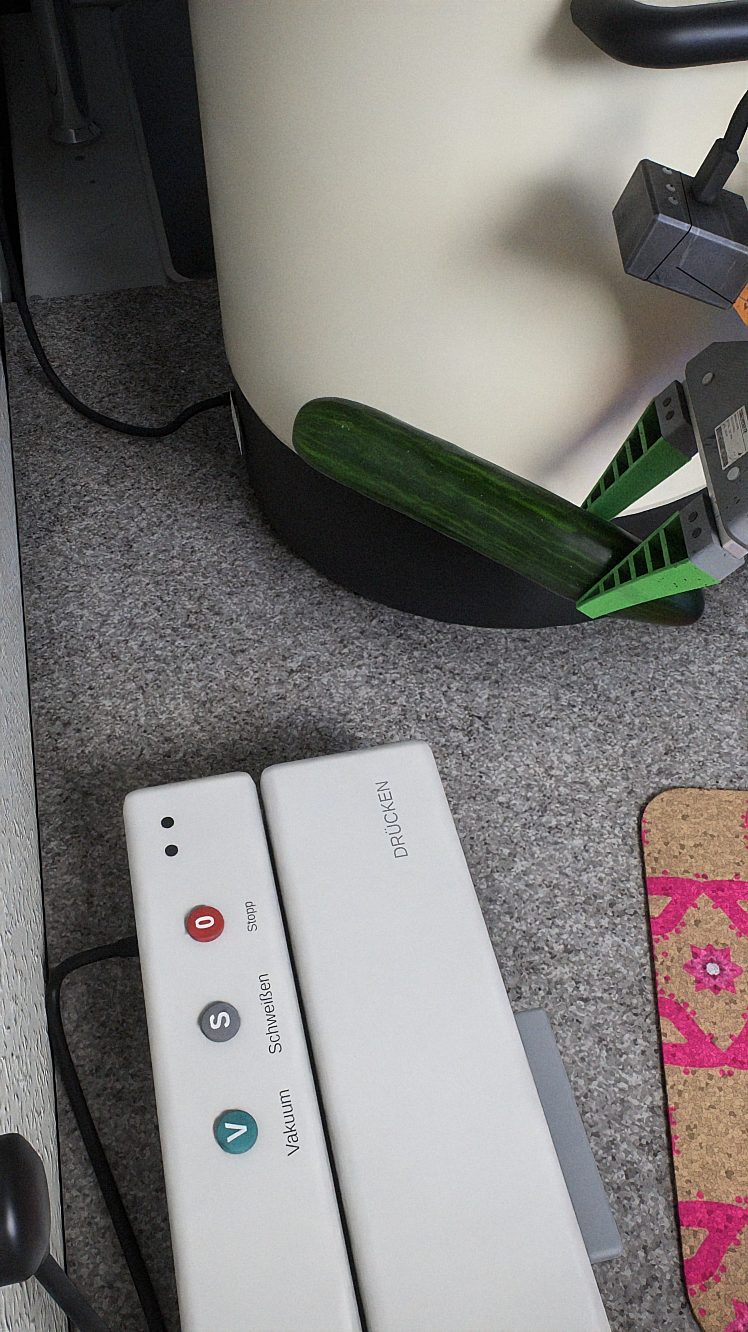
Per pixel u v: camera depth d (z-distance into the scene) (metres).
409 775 0.588
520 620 0.714
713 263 0.422
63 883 0.635
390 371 0.590
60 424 0.854
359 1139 0.484
